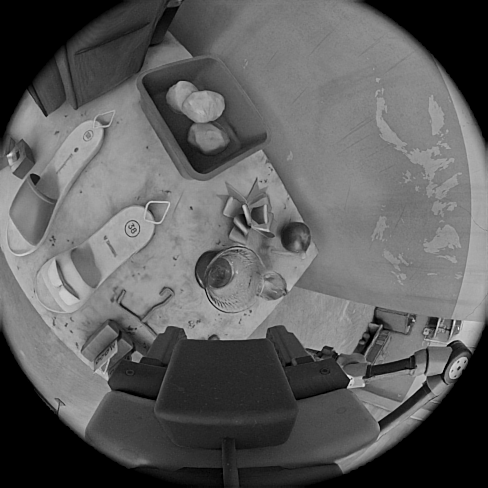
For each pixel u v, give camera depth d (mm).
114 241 256
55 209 201
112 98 244
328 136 320
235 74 346
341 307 1862
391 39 100
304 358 83
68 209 226
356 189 350
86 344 209
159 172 304
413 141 196
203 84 322
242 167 380
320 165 380
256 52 272
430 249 268
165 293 312
